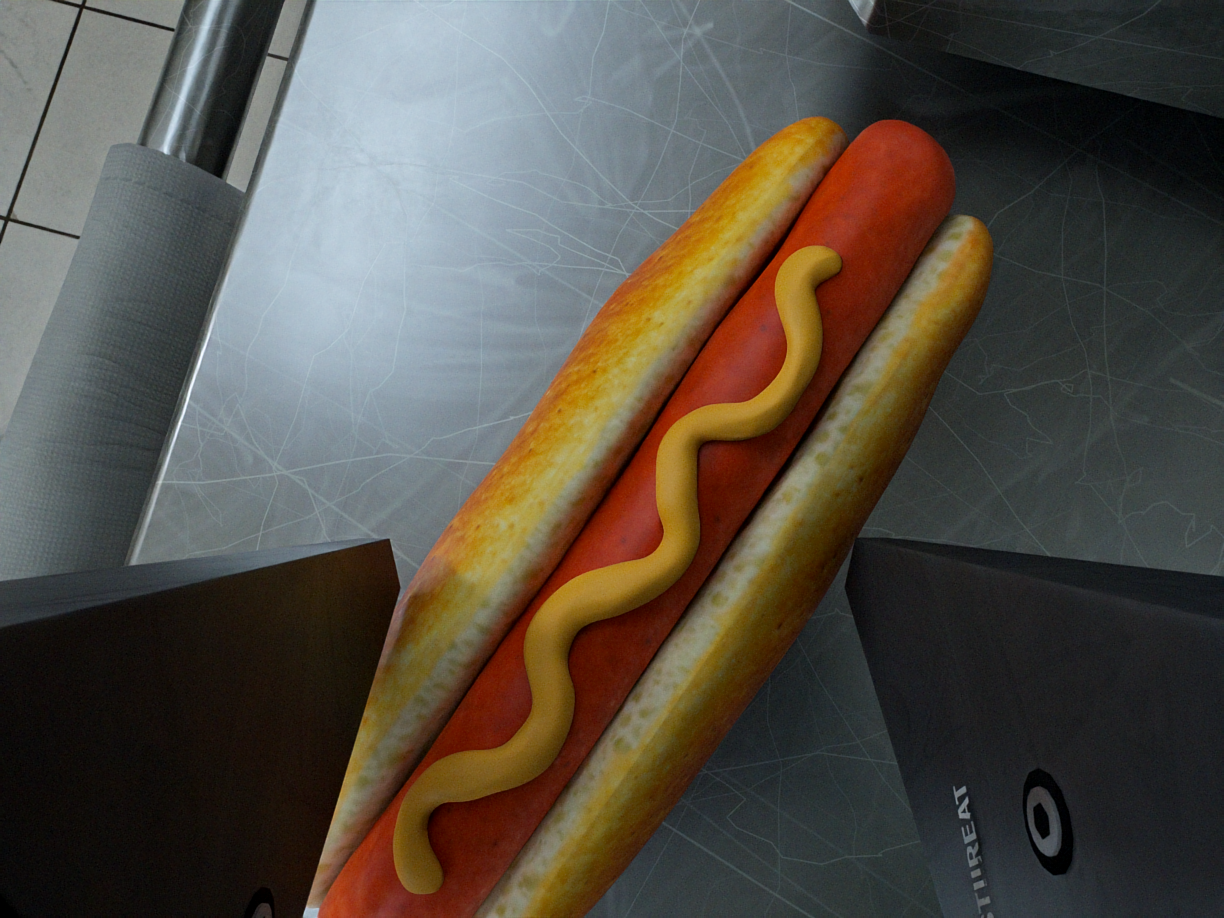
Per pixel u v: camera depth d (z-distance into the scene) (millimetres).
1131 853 62
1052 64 154
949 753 95
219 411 172
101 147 1120
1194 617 55
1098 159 178
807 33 181
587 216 176
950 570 95
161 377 248
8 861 51
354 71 180
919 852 163
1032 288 175
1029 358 173
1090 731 67
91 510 237
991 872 85
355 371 173
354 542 124
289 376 172
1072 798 70
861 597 130
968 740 90
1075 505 170
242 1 257
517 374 173
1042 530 169
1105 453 171
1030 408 172
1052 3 140
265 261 175
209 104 254
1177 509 170
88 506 237
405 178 177
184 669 71
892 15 153
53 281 1100
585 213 177
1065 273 175
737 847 163
